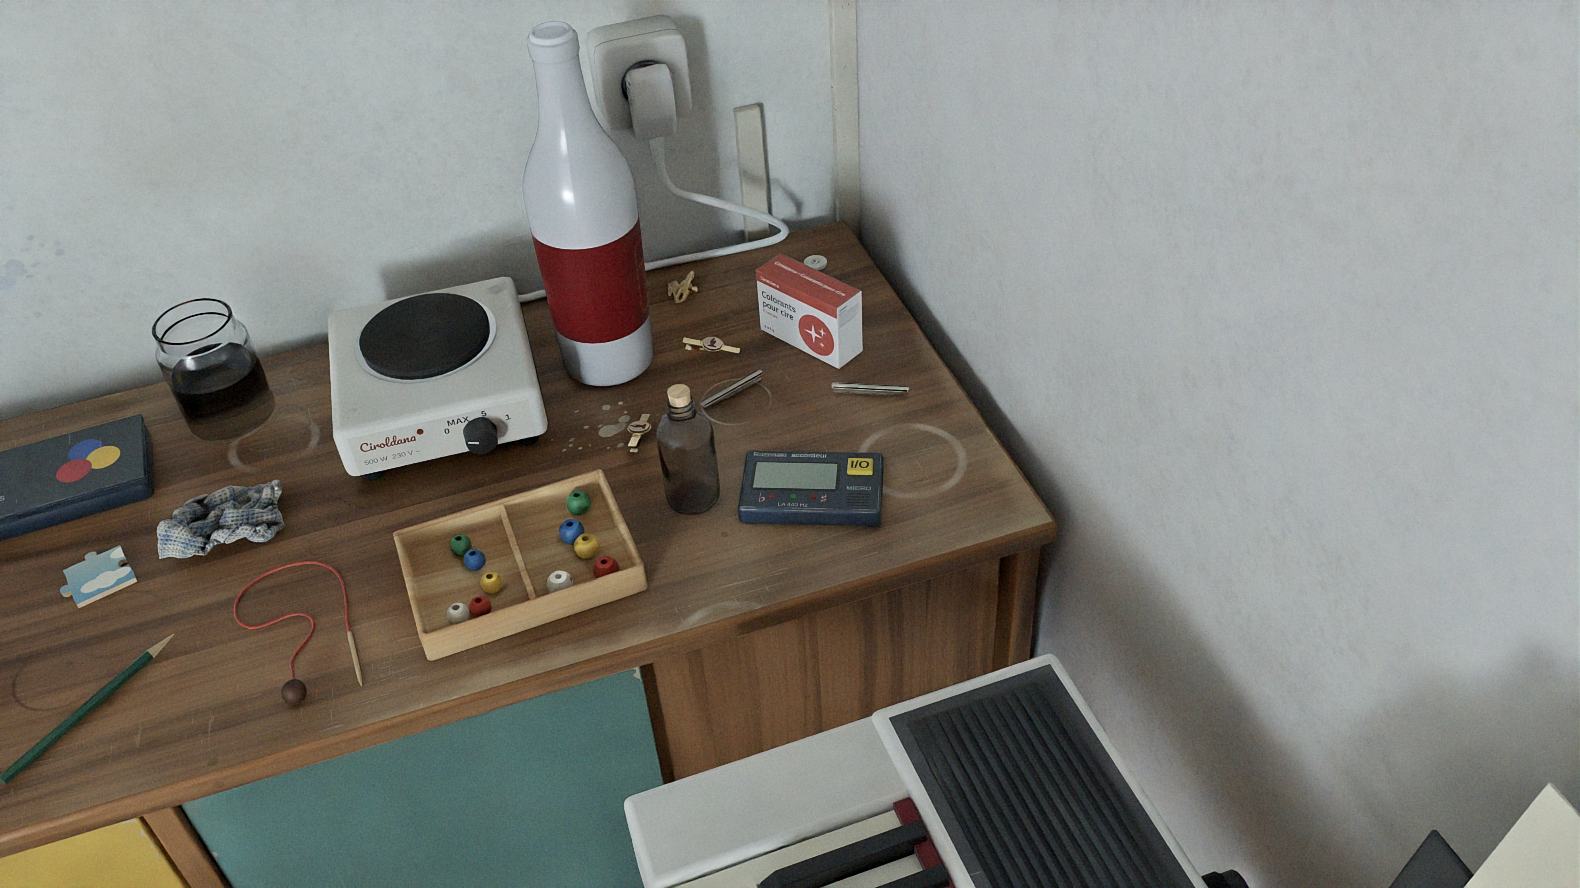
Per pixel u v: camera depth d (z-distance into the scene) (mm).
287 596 917
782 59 1129
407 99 1045
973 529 928
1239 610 763
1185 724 868
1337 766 706
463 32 1026
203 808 847
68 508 975
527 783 938
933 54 980
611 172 953
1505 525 540
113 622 908
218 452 1033
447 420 969
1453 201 521
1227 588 769
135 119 987
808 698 1011
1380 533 619
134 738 835
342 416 966
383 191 1086
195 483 1008
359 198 1083
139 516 984
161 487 1007
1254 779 798
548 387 1069
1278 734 757
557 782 949
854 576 902
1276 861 798
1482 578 561
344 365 1010
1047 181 855
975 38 904
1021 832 687
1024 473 1022
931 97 1006
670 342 1104
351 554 943
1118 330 815
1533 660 544
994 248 965
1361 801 693
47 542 969
